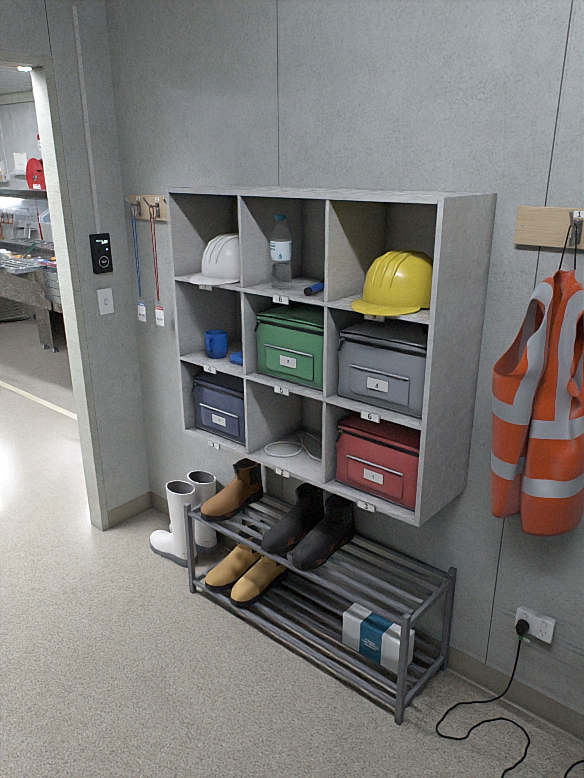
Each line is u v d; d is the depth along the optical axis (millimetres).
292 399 2334
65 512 3275
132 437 3115
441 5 1666
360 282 1902
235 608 2474
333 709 2093
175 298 2239
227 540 2946
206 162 2385
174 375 2878
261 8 2039
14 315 7145
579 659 1912
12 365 5654
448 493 1907
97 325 2821
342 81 1917
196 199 2210
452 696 2144
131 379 3032
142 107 2538
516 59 1582
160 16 2340
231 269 2088
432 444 1739
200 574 2675
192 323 2324
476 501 2001
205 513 2435
